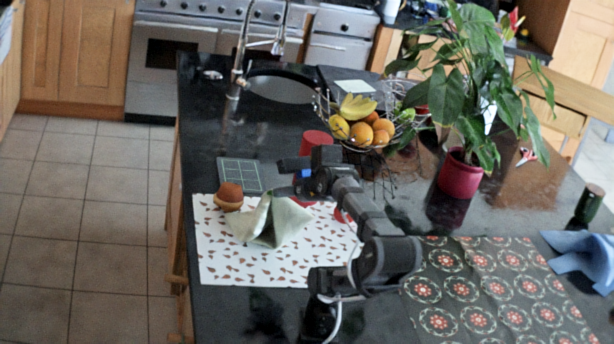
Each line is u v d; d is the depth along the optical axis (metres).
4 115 2.989
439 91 1.667
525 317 1.477
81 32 3.292
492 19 2.046
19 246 2.537
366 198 1.142
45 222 2.730
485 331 1.403
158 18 3.310
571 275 1.687
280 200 1.460
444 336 1.362
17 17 2.977
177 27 3.318
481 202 1.948
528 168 2.260
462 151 1.965
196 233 1.493
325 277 1.201
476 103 1.888
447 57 2.089
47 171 3.083
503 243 1.761
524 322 1.458
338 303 1.220
